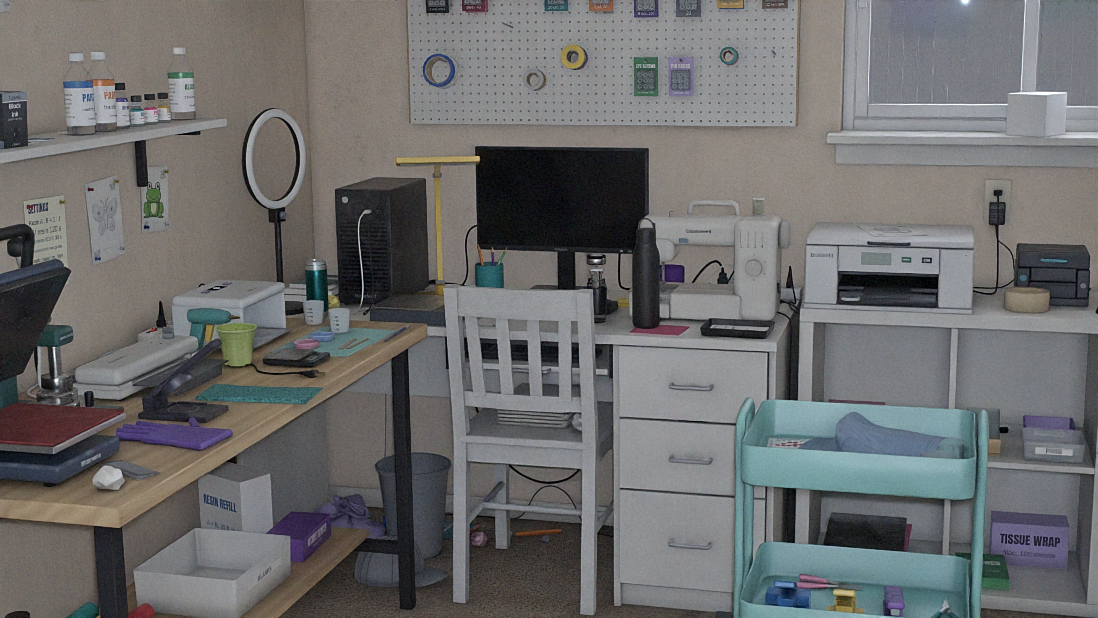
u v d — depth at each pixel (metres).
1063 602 3.854
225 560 3.707
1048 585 3.966
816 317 3.881
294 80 4.477
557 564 4.262
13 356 2.689
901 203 4.170
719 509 3.812
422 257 4.381
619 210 4.203
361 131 4.553
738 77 4.198
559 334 3.776
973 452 2.732
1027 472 4.201
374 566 4.106
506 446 3.922
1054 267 3.860
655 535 3.871
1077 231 4.061
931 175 4.134
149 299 3.715
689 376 3.765
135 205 3.634
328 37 4.523
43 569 3.321
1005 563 4.044
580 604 3.973
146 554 3.750
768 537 3.811
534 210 4.268
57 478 2.540
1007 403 4.179
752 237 3.845
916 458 2.613
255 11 4.212
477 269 4.198
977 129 4.160
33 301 2.632
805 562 3.054
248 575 3.432
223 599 3.386
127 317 3.619
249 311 3.773
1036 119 3.962
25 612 3.053
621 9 4.248
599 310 3.915
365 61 4.507
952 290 3.782
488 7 4.350
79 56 3.153
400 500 3.893
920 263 3.790
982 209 4.116
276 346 3.614
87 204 3.429
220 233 4.062
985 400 4.193
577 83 4.323
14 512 2.496
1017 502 4.224
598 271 3.902
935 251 3.774
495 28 4.356
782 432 3.014
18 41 3.157
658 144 4.319
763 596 2.966
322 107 4.572
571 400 3.834
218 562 3.713
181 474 2.640
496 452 3.933
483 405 3.899
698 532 3.839
